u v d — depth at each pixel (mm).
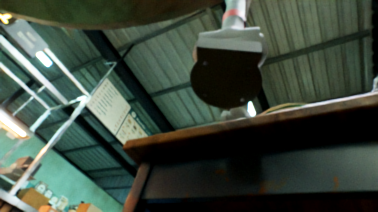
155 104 4343
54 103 5208
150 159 461
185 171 401
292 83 3519
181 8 250
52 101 5173
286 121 330
